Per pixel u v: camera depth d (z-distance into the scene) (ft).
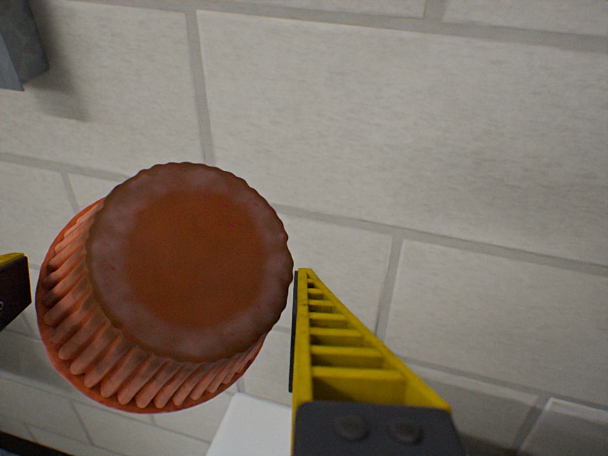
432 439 0.212
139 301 0.381
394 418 0.224
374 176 1.507
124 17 1.430
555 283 1.557
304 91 1.402
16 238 2.311
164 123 1.627
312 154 1.525
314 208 1.655
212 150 1.642
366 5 1.214
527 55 1.172
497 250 1.550
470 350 1.861
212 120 1.558
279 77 1.398
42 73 1.590
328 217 1.672
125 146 1.741
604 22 1.087
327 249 1.760
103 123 1.705
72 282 0.405
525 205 1.416
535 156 1.318
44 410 3.575
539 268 1.541
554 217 1.413
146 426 3.216
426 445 0.208
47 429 3.809
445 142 1.369
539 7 1.106
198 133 1.611
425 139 1.382
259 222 0.457
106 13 1.439
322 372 0.263
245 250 0.439
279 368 2.328
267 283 0.437
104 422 3.388
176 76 1.501
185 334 0.388
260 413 1.664
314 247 1.772
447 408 0.234
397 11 1.202
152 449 3.430
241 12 1.322
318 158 1.527
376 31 1.244
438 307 1.773
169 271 0.401
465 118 1.311
